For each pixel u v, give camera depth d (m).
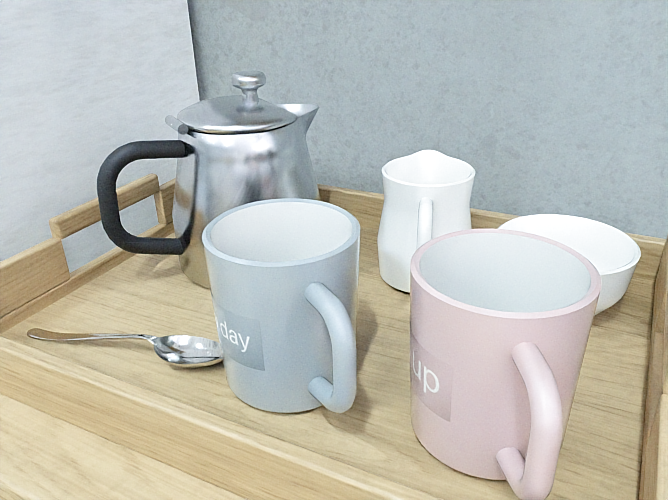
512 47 0.493
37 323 0.404
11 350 0.327
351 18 0.551
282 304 0.282
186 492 0.286
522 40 0.487
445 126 0.548
